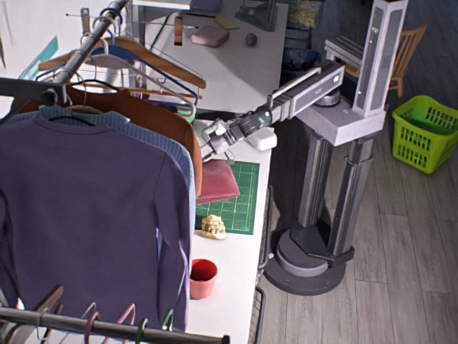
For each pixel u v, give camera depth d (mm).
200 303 1894
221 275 1997
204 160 2172
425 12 6501
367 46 2388
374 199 3768
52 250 1421
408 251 3399
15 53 1580
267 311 2984
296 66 4747
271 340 2841
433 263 3331
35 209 1351
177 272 1394
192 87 3026
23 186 1297
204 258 1921
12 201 1301
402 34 3864
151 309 1456
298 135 4316
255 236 2162
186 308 1452
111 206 1301
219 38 3427
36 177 1302
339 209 2954
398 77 4180
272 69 3243
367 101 2482
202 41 3424
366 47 2395
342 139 2498
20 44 1603
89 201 1290
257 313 2970
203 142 2631
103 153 1201
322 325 2933
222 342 843
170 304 1448
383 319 2985
